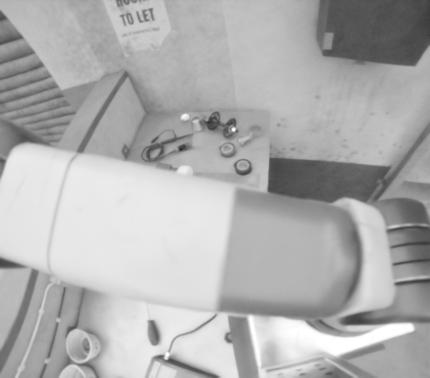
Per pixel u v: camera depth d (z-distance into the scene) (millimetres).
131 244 115
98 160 125
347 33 470
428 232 166
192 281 117
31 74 942
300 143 1057
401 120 782
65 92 944
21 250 100
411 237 163
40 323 474
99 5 579
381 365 951
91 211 114
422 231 165
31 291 459
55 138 1457
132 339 575
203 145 874
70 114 1223
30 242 102
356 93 746
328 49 526
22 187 107
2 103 1176
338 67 676
